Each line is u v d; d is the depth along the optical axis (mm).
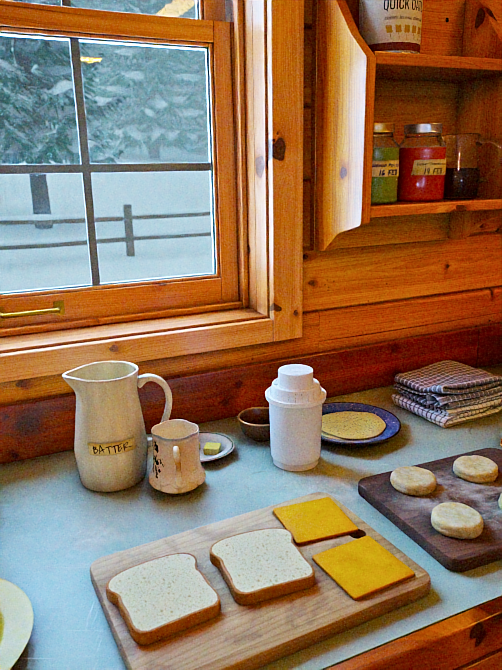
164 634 611
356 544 748
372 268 1272
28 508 884
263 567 693
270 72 1063
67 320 1119
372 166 1061
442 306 1380
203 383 1141
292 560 704
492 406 1188
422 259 1324
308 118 1131
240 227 1214
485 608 673
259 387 1196
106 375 968
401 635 637
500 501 824
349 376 1286
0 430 1000
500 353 1467
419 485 858
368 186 1021
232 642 605
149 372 1110
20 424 1012
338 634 639
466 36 1204
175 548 753
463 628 647
